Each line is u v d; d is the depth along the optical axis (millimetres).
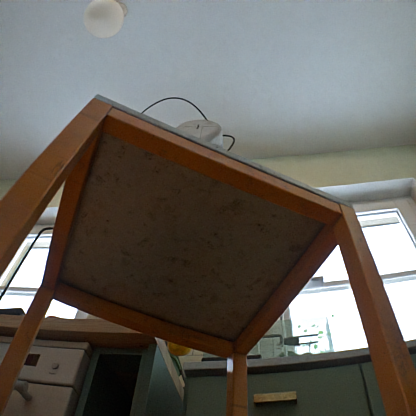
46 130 2621
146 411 674
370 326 418
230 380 701
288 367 816
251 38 2365
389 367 358
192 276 689
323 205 589
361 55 2412
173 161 550
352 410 697
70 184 567
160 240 651
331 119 2608
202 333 760
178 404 906
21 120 2583
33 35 2317
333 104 2560
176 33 2344
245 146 2692
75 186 568
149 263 676
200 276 689
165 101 2541
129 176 595
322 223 638
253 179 564
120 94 2514
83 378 756
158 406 750
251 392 765
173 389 886
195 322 749
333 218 597
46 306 637
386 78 2479
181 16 2298
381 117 2603
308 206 586
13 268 2342
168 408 817
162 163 585
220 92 2518
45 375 722
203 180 599
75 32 2321
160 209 623
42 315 617
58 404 663
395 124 2626
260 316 714
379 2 2260
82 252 666
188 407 741
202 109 2569
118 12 1946
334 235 612
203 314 737
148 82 2481
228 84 2495
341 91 2520
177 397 909
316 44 2382
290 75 2471
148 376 742
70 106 2544
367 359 812
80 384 737
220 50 2396
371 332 411
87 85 2481
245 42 2375
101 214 627
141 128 530
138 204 618
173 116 2588
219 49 2393
